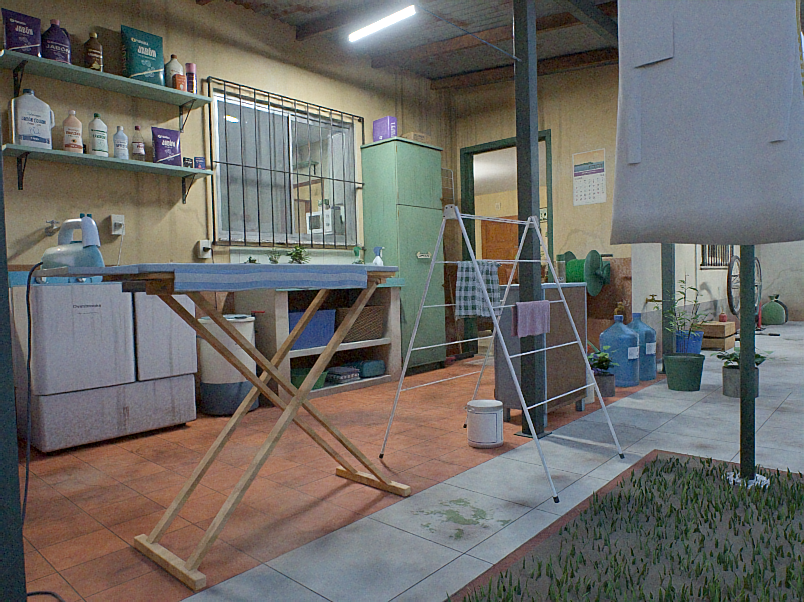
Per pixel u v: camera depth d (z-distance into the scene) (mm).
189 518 1868
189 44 3578
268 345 3575
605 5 3419
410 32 4162
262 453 1639
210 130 3651
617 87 4578
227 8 3777
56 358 2570
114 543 1694
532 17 2676
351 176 4690
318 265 1743
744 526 1686
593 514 1810
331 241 4531
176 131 3431
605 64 4624
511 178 10235
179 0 3526
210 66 3688
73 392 2636
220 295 3752
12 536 1122
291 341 1991
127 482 2228
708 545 1576
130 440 2845
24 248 2910
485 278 2445
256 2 3775
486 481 2140
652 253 4944
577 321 3119
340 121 4578
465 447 2582
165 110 3465
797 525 1679
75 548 1666
